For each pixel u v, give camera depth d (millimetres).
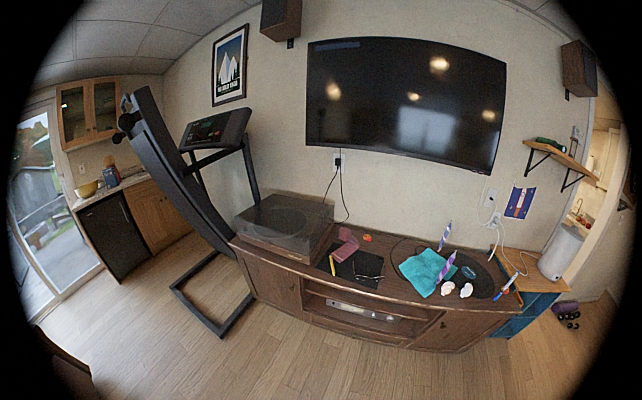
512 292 404
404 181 800
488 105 401
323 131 746
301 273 630
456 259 664
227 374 553
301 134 898
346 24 524
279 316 975
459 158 558
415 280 574
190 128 892
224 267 1328
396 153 667
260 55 738
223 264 1360
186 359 547
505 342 514
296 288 716
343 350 773
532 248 556
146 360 409
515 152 469
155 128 373
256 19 610
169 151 455
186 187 566
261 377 584
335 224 977
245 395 469
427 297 500
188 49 835
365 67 543
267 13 449
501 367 375
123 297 706
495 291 443
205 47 797
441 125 536
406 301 498
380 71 531
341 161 879
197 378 470
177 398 310
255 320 922
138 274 984
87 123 421
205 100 1033
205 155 1301
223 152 660
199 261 1341
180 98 1132
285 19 457
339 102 657
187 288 1036
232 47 744
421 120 563
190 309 842
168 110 1284
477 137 484
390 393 499
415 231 889
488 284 484
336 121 702
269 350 745
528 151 423
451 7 278
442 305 455
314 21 555
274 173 1088
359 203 954
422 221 848
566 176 298
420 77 481
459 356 586
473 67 357
